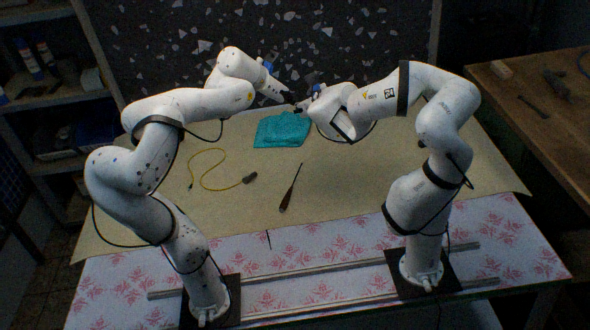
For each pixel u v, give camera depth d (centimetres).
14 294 235.6
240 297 130.0
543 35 268.6
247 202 163.9
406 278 126.7
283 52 197.0
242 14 184.4
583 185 138.1
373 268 135.0
